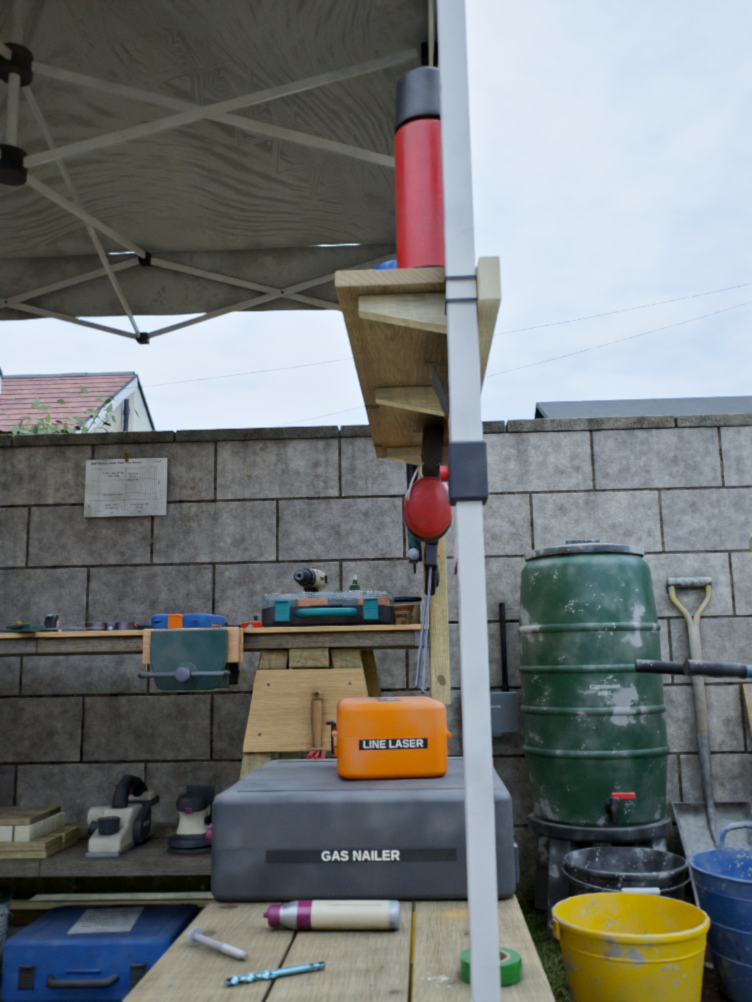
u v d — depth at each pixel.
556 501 3.084
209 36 2.317
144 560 3.108
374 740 1.330
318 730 2.047
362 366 1.185
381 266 1.132
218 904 1.174
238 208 2.884
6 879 2.943
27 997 2.047
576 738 2.501
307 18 2.076
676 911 1.908
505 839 1.175
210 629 1.997
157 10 2.332
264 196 2.845
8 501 3.165
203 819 2.183
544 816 2.571
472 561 0.840
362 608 2.122
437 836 1.177
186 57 2.465
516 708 2.861
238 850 1.185
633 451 3.103
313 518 3.109
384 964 0.931
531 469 3.108
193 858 2.097
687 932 1.696
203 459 3.163
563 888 2.461
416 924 1.069
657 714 2.557
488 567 3.054
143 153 2.681
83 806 2.974
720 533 3.043
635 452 3.102
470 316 0.879
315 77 2.035
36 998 2.046
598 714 2.490
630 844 2.523
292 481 3.136
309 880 1.174
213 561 3.098
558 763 2.523
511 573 3.048
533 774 2.617
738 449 3.088
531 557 2.725
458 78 0.924
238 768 2.975
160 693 3.031
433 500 1.379
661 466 3.090
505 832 1.177
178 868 2.089
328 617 2.120
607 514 3.069
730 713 2.939
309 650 2.094
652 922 1.938
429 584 1.767
